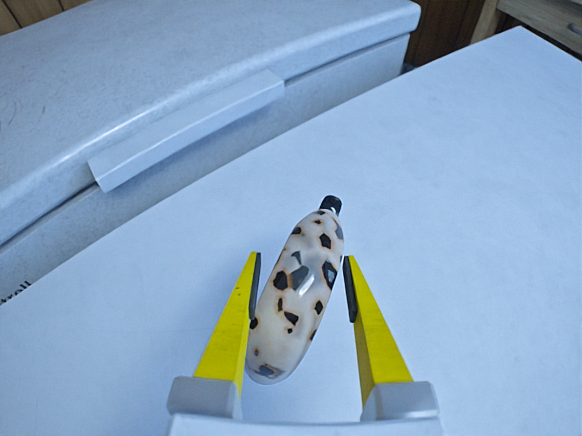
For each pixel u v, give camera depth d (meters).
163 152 0.339
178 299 0.240
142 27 0.442
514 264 0.262
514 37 0.526
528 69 0.457
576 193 0.311
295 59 0.421
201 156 0.436
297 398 0.205
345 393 0.207
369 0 0.507
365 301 0.122
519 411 0.194
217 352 0.098
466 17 1.329
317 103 0.527
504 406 0.197
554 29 0.710
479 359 0.218
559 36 0.710
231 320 0.111
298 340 0.130
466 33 1.382
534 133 0.363
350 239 0.272
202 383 0.085
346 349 0.224
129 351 0.216
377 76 0.588
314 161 0.318
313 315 0.131
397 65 0.607
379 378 0.093
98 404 0.192
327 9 0.474
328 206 0.171
